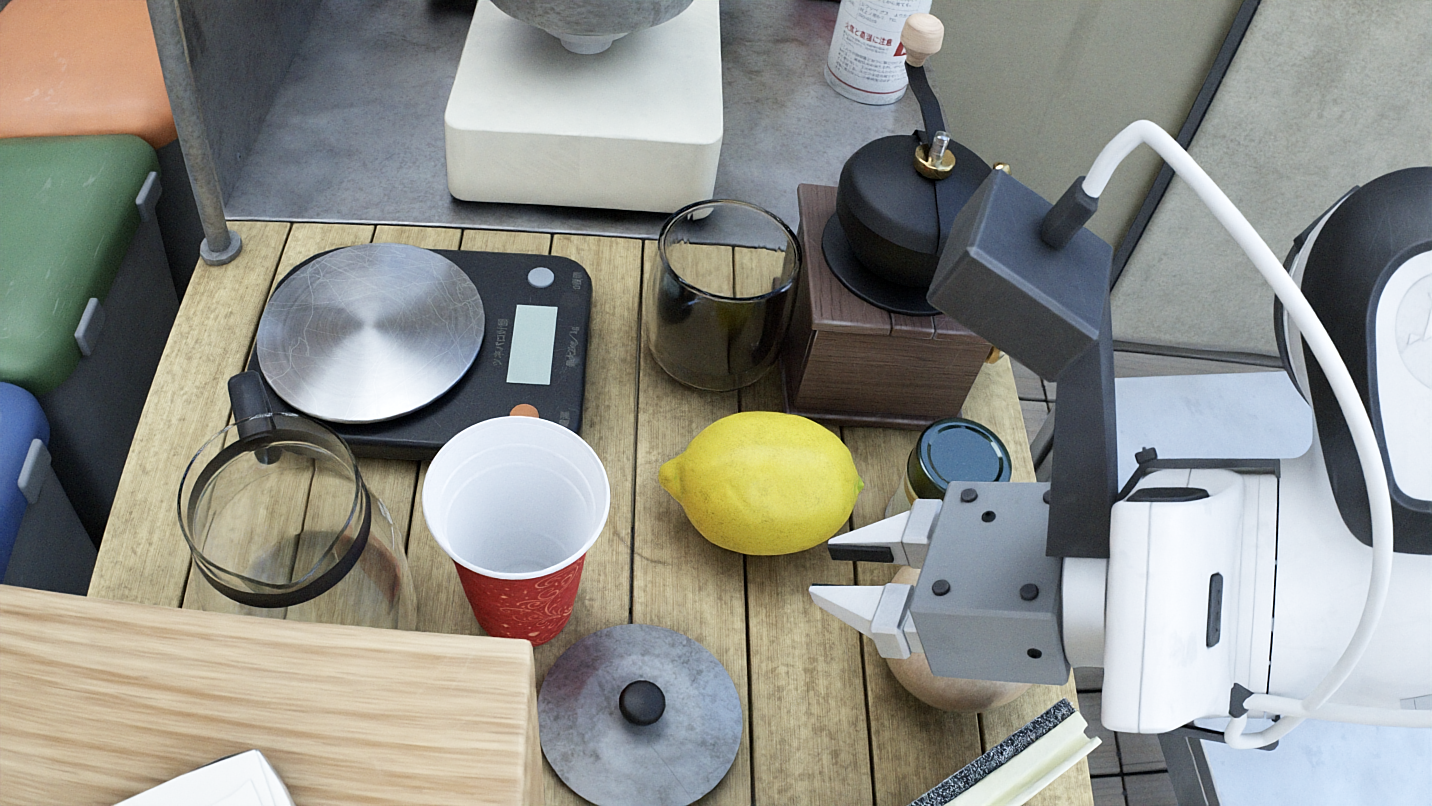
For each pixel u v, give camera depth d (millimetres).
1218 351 1781
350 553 421
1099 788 1270
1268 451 779
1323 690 264
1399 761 624
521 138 646
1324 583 277
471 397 577
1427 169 253
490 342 602
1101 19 1232
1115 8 1217
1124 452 757
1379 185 259
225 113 643
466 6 840
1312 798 603
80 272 865
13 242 861
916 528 392
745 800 486
